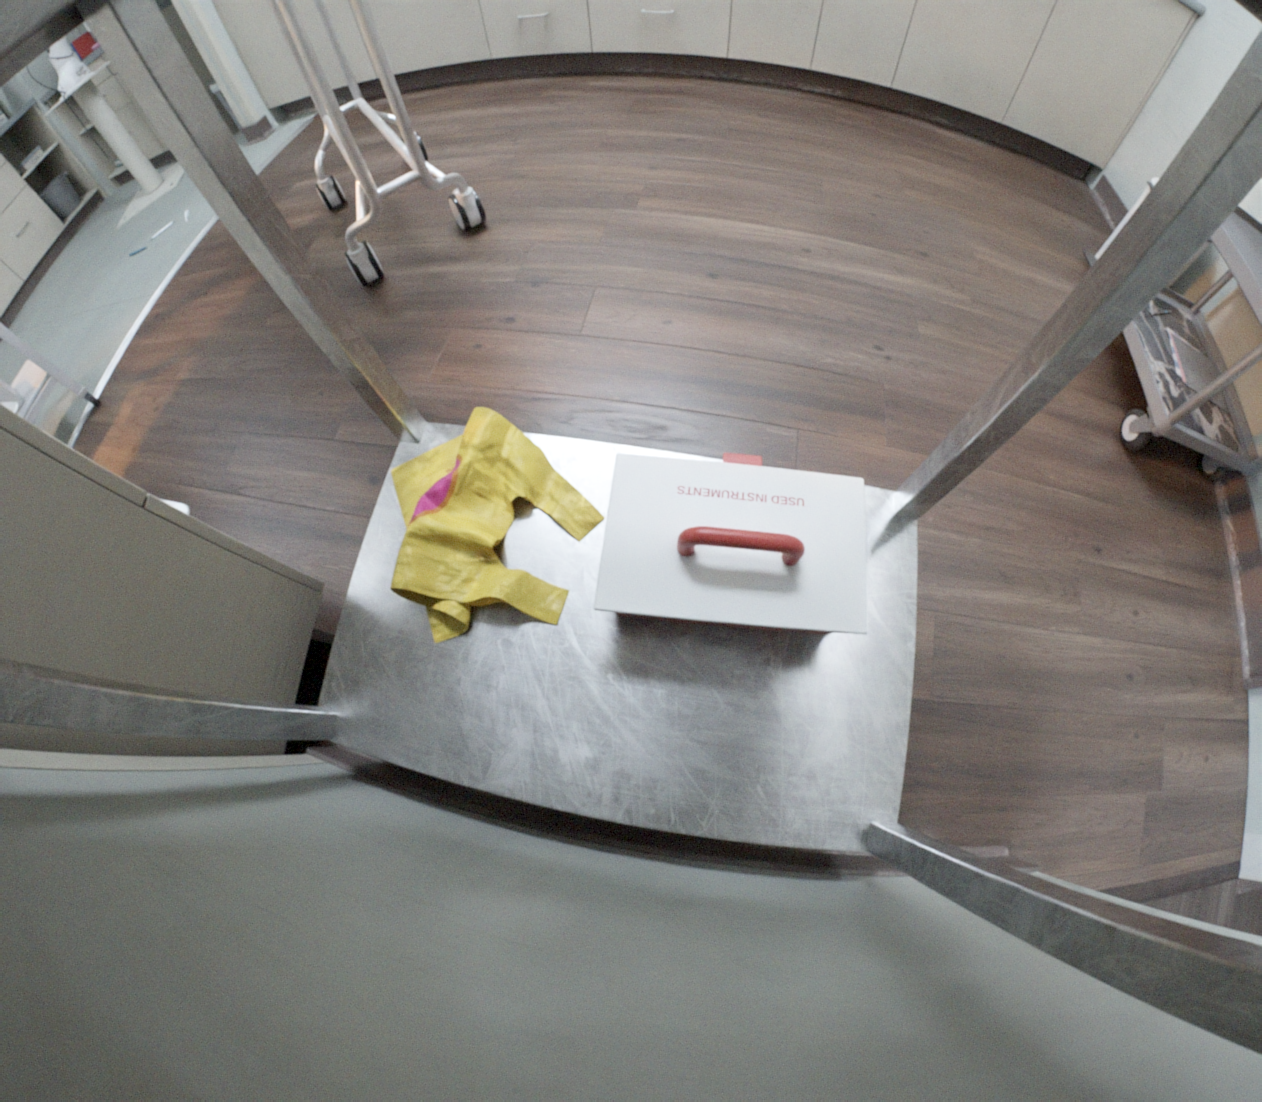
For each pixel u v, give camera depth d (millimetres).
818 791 521
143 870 180
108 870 158
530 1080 150
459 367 949
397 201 1171
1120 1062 124
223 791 360
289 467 887
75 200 1425
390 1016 167
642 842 606
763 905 442
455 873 384
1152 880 597
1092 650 753
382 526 626
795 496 539
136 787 272
